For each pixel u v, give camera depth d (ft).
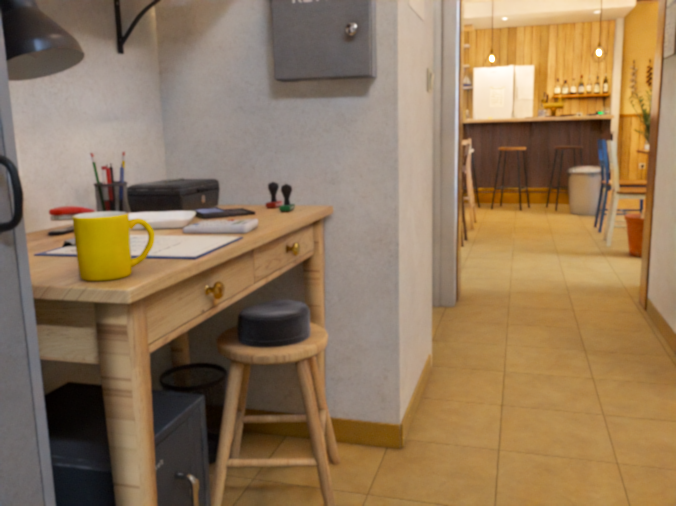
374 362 6.453
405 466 6.184
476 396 7.765
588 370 8.515
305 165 6.281
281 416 6.100
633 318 10.768
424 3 7.300
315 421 5.248
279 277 6.572
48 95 5.019
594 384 8.049
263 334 5.201
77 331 3.229
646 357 8.947
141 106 6.241
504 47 33.567
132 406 3.158
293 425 6.803
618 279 13.528
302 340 5.347
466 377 8.366
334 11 5.671
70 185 5.288
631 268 14.542
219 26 6.267
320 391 5.954
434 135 11.244
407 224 6.605
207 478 4.791
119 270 3.148
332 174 6.222
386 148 6.032
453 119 11.107
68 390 4.849
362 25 5.626
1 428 2.718
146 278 3.170
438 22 10.853
